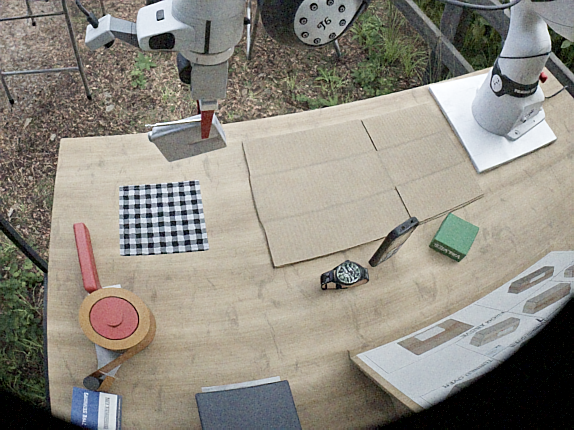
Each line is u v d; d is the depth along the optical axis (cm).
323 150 75.1
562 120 72.8
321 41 38.5
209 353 41.5
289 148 76.1
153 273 53.7
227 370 38.9
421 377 26.1
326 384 35.6
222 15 45.2
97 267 53.6
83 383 31.4
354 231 58.9
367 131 78.5
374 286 49.7
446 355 28.9
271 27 38.9
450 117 78.8
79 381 34.5
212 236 60.3
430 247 54.2
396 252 53.2
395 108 84.4
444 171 67.2
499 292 40.1
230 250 57.9
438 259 51.7
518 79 66.4
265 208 64.4
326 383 35.7
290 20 36.8
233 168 73.1
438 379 24.1
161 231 60.8
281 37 39.0
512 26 67.0
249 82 202.8
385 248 48.1
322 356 40.0
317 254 55.8
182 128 59.0
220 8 44.9
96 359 38.7
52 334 41.1
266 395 30.8
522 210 55.6
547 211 53.4
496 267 47.0
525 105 67.5
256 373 38.3
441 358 28.7
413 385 25.0
